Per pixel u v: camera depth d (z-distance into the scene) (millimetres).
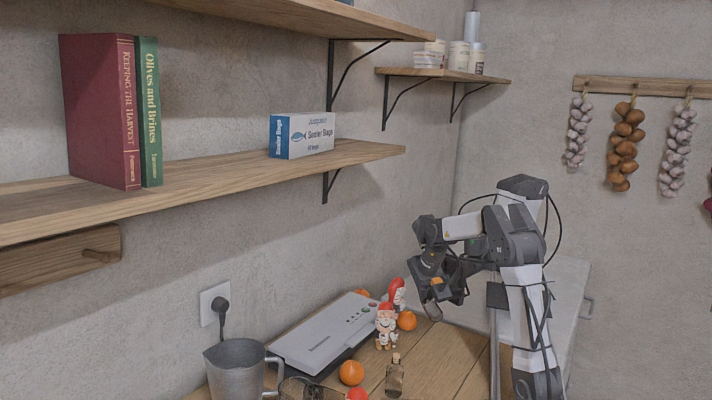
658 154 1846
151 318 881
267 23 959
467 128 2256
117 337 824
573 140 1931
